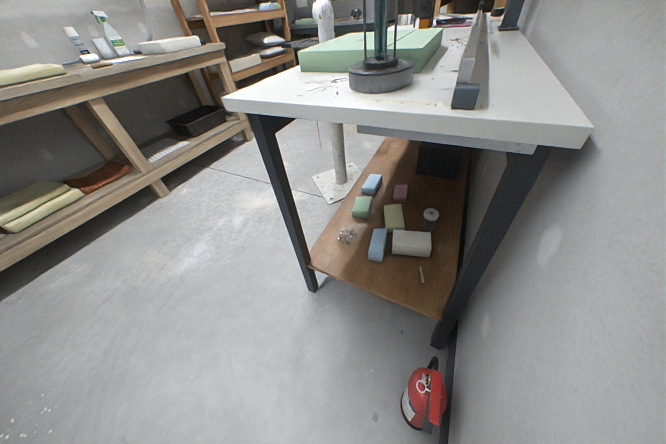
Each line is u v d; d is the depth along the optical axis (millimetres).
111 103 1979
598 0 398
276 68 3480
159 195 1902
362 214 1191
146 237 1582
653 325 186
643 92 253
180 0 2272
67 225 1438
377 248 963
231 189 1931
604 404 213
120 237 1606
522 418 334
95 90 1424
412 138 420
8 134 1552
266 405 849
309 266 1018
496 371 456
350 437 767
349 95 483
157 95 2268
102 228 1696
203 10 2086
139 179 1731
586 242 287
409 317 1037
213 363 967
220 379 922
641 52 270
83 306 1224
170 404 876
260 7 2774
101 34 1840
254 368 941
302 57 673
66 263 1467
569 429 245
